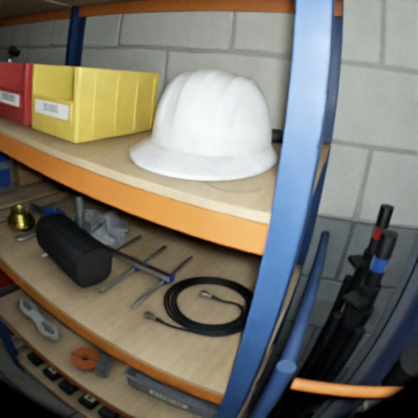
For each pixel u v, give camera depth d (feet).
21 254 2.050
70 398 2.093
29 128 1.760
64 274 1.965
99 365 1.938
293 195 0.913
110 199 1.253
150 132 2.138
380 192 2.211
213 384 1.133
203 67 2.859
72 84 2.060
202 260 2.520
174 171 1.255
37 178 3.692
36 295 1.695
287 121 0.916
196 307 1.856
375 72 2.215
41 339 2.121
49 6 3.397
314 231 2.463
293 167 0.912
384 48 2.180
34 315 2.341
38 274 1.865
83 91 1.571
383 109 2.197
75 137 1.572
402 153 2.142
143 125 2.120
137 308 1.761
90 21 3.476
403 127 2.124
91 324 1.496
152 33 3.088
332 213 2.394
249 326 0.985
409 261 1.875
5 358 2.574
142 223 3.110
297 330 1.206
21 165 3.437
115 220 3.001
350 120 2.320
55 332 2.212
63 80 1.980
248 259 2.584
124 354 1.336
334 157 2.387
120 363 2.106
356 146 2.316
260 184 1.257
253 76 2.660
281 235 0.931
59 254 1.875
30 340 2.044
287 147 0.919
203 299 1.959
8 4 3.161
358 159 2.299
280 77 2.560
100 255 1.931
